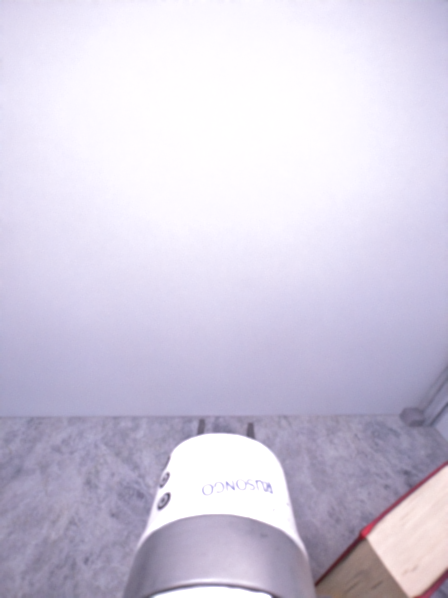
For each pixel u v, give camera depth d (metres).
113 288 0.327
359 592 0.179
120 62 0.216
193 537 0.088
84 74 0.218
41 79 0.218
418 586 0.148
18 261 0.301
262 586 0.077
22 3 0.195
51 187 0.262
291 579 0.084
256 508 0.110
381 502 0.372
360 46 0.220
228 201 0.280
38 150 0.245
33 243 0.291
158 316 0.353
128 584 0.090
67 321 0.348
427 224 0.307
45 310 0.337
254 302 0.351
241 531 0.090
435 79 0.235
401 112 0.247
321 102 0.239
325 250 0.317
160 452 0.411
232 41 0.213
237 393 0.449
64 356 0.381
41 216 0.276
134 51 0.213
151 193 0.271
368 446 0.448
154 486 0.368
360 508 0.364
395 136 0.257
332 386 0.454
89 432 0.432
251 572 0.079
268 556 0.085
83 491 0.356
